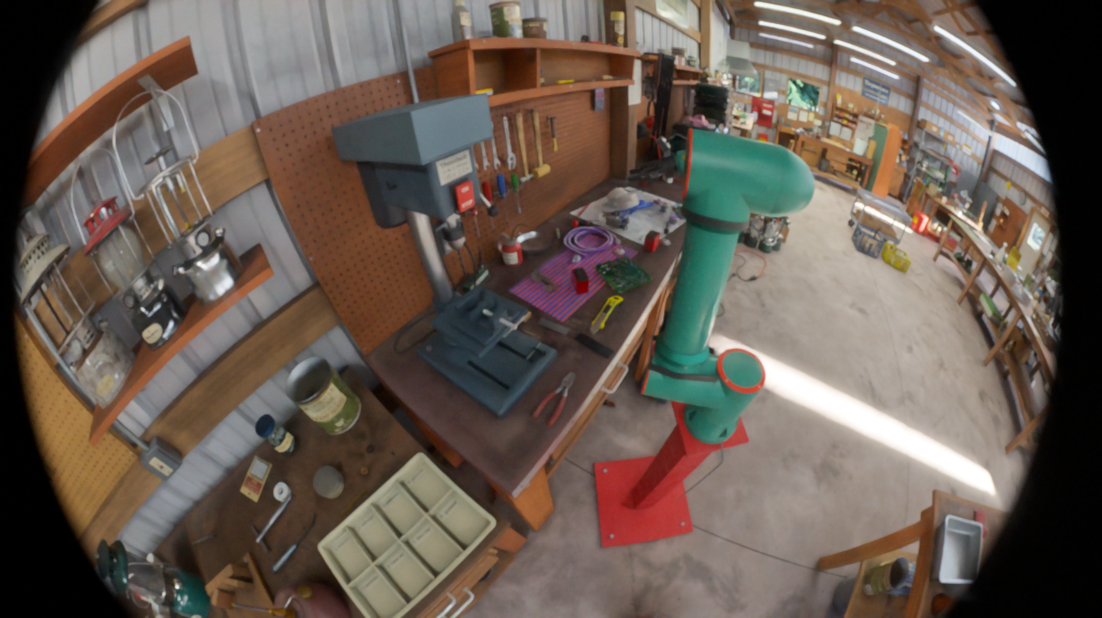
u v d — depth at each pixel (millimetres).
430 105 382
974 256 1994
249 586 279
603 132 1660
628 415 1627
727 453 1339
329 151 613
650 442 1480
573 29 1207
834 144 3865
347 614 322
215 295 378
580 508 1253
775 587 706
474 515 541
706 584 841
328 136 595
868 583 350
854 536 703
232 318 555
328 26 487
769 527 961
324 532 475
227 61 331
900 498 690
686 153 434
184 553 265
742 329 1993
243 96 417
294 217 599
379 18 578
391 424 726
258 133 448
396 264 907
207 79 312
